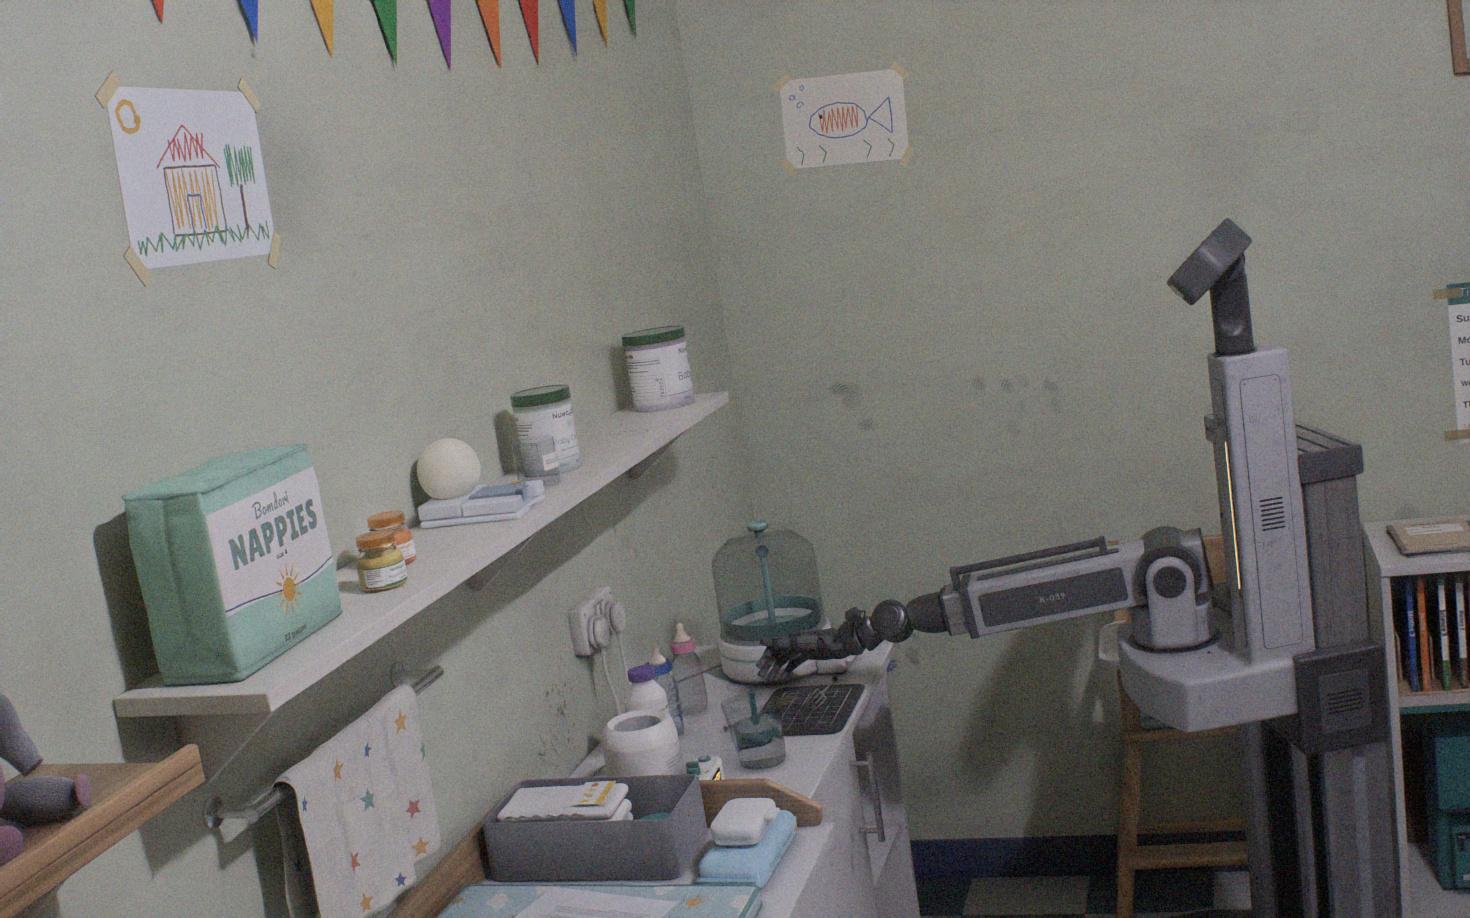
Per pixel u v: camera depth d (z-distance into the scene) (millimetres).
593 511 2963
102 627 1640
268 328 1995
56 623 1574
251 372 1950
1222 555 3473
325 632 1780
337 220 2182
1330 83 3367
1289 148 3418
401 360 2319
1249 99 3423
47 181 1623
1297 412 3523
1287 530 2486
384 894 1966
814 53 3681
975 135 3611
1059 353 3653
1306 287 3465
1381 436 3479
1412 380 3437
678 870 2236
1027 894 3824
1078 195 3571
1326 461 2471
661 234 3491
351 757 1936
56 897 1528
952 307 3705
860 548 3887
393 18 2379
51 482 1588
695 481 3546
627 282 3257
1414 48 3303
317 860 1845
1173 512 3648
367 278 2246
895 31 3617
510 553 2418
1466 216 3338
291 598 1732
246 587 1650
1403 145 3348
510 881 2311
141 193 1771
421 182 2432
